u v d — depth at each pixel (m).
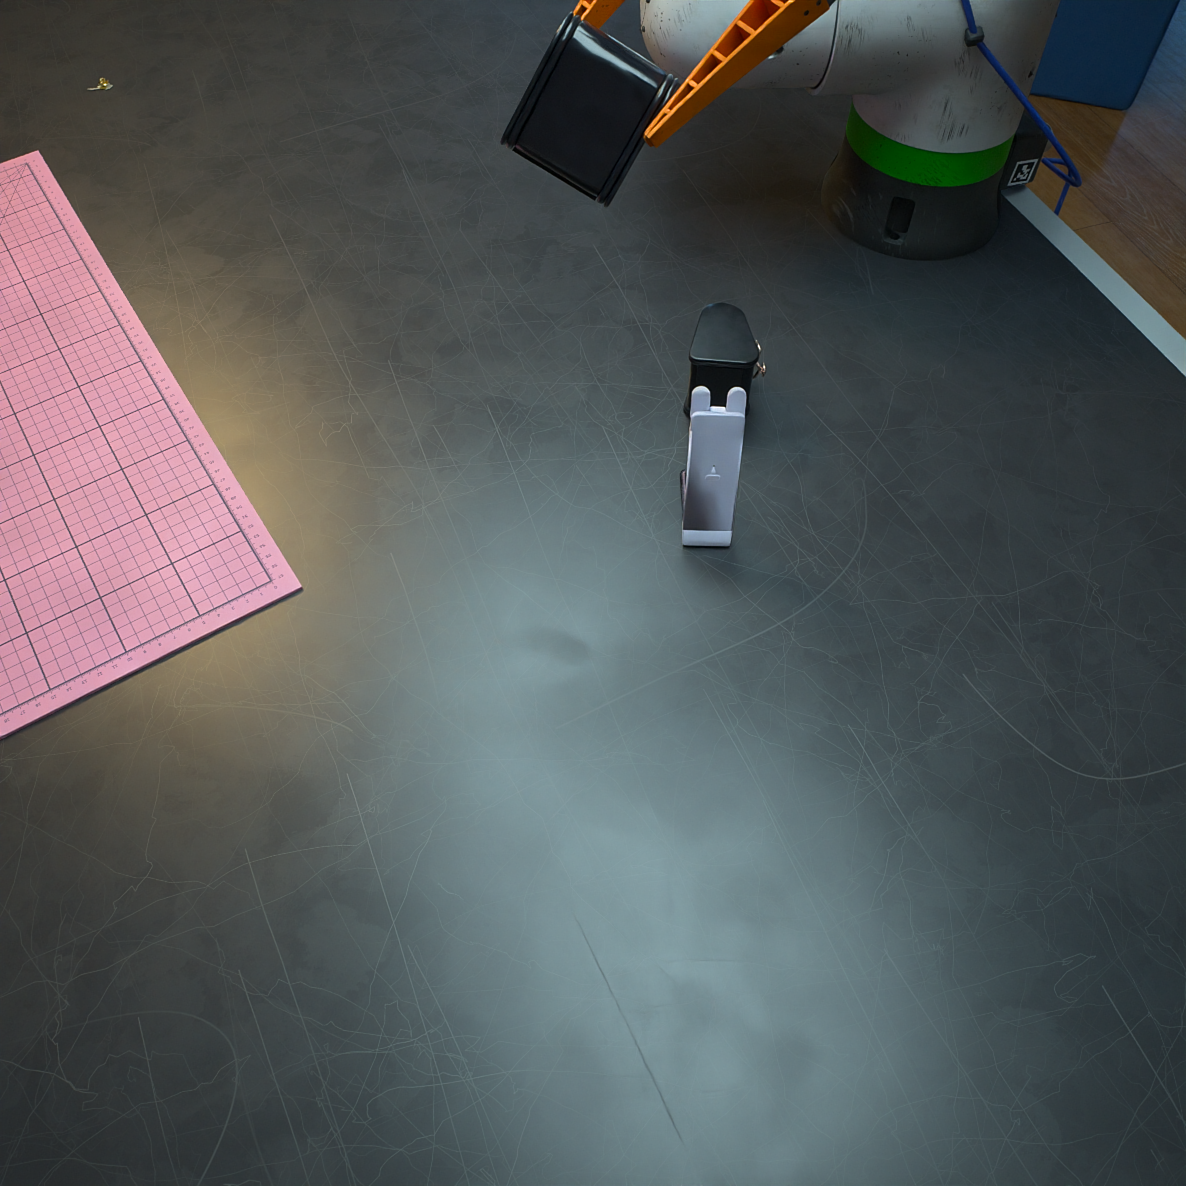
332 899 0.590
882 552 0.726
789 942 0.578
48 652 0.676
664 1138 0.522
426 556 0.723
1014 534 0.736
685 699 0.662
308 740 0.645
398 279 0.884
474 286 0.879
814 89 0.812
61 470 0.762
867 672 0.673
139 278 0.886
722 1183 0.511
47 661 0.672
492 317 0.857
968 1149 0.519
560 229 0.921
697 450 0.675
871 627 0.692
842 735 0.648
